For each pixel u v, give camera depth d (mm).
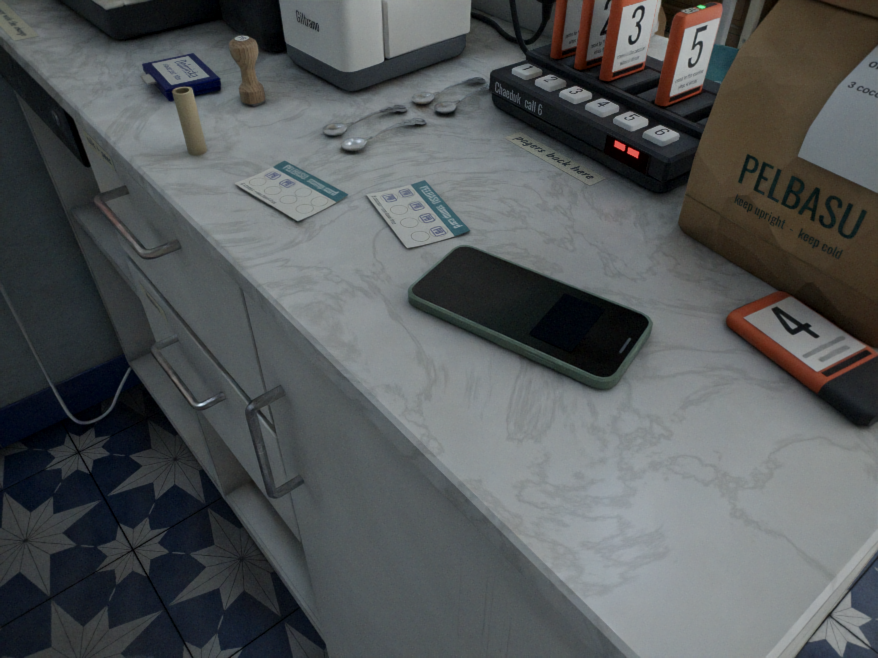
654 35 862
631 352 436
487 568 423
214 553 1340
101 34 865
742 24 1887
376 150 649
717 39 1836
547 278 492
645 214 569
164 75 740
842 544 349
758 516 361
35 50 826
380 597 653
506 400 419
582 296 477
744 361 444
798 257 468
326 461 599
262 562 1326
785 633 316
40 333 1448
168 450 1522
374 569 627
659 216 566
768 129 452
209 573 1310
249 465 882
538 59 696
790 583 334
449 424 406
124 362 1609
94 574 1310
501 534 359
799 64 441
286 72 782
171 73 744
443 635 550
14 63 941
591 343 442
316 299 490
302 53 760
